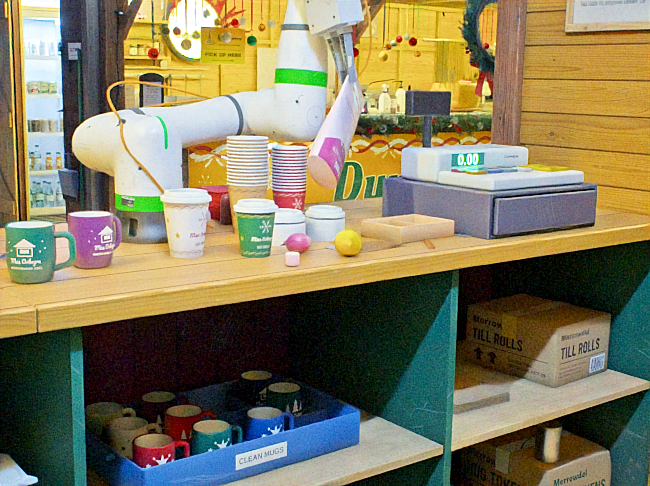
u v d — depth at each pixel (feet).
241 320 7.608
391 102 26.805
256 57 31.965
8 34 23.880
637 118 8.124
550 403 7.466
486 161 7.369
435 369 6.553
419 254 6.011
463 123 26.188
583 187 7.174
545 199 6.859
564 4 8.613
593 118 8.482
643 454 8.188
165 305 4.903
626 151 8.242
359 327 7.182
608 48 8.287
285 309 7.865
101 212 5.518
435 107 7.328
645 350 8.072
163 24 29.332
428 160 7.116
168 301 4.910
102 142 6.330
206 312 7.392
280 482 5.919
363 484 7.329
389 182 7.368
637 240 7.424
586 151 8.576
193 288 4.992
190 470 5.677
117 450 5.879
